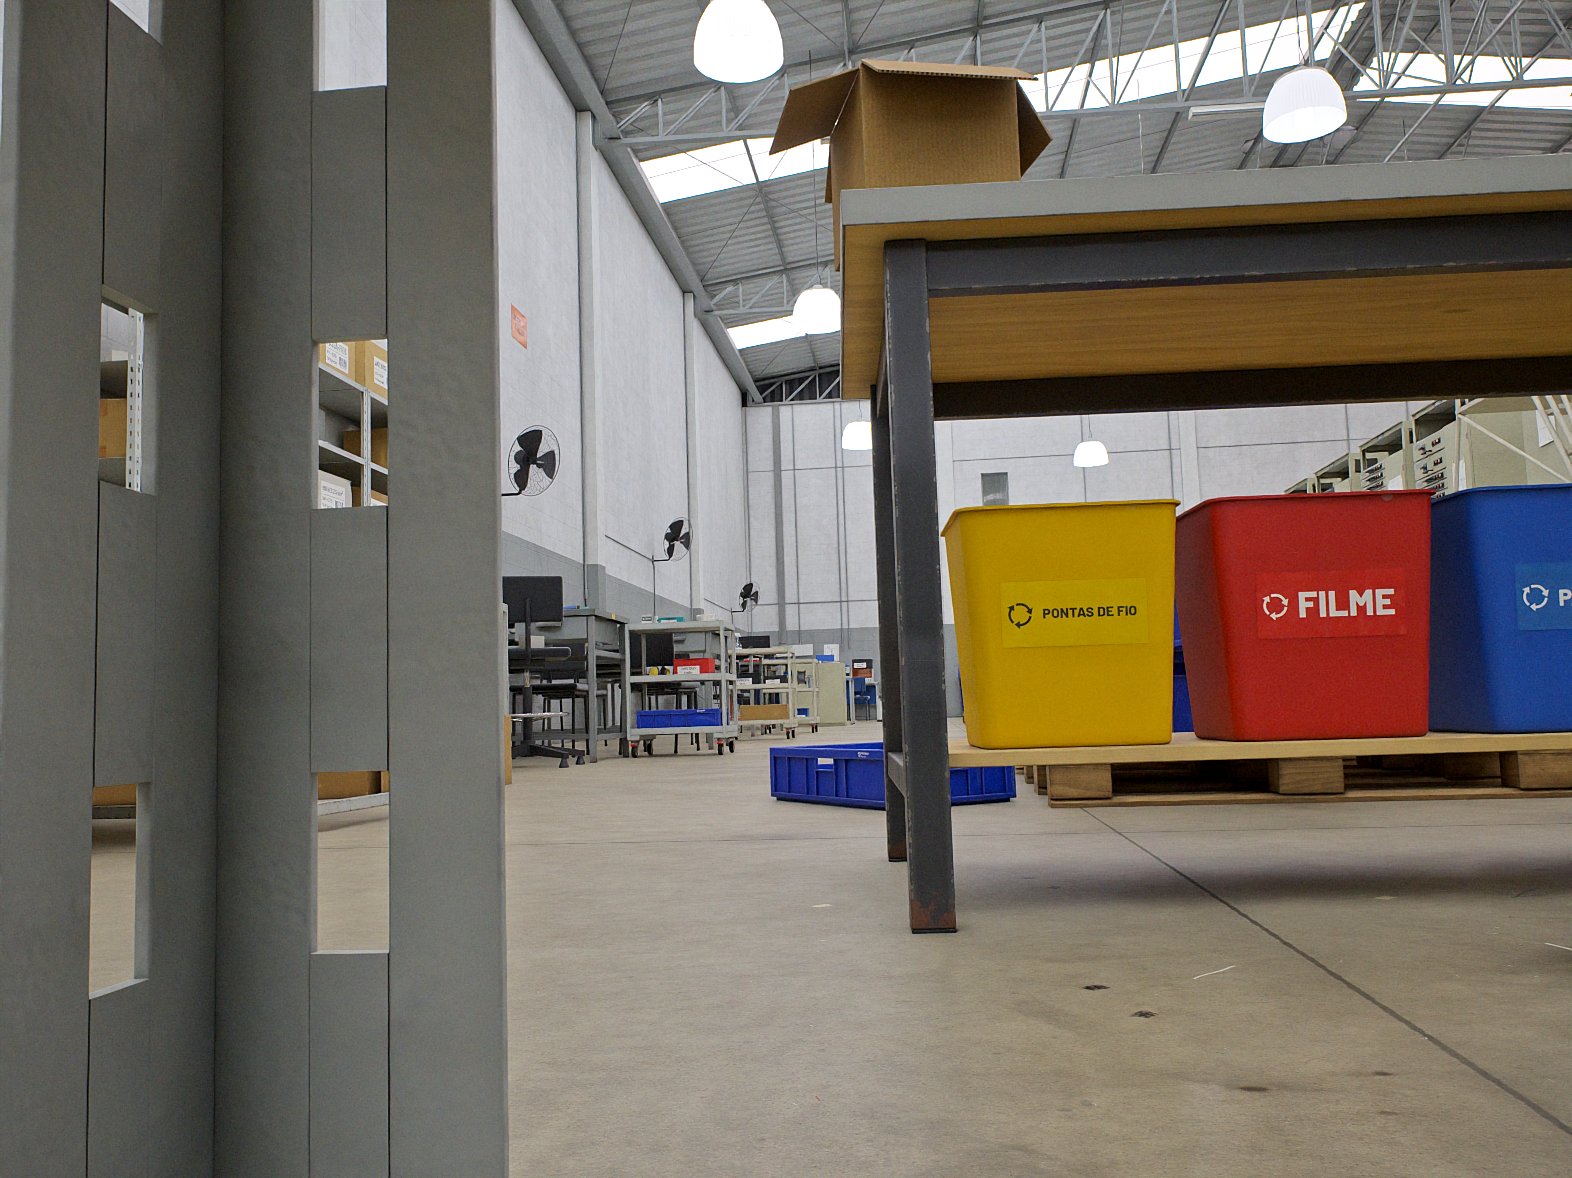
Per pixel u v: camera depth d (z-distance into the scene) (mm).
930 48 13843
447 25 144
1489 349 2006
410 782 136
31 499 112
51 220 116
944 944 1311
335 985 135
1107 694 1503
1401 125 17422
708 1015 1036
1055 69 14828
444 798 136
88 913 117
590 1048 945
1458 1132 707
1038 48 14246
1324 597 1494
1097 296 1680
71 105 119
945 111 1520
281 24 146
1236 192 1384
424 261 142
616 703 14159
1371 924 1346
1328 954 1199
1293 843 2096
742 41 7800
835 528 25052
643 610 15737
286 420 142
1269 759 2954
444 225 142
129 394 4703
